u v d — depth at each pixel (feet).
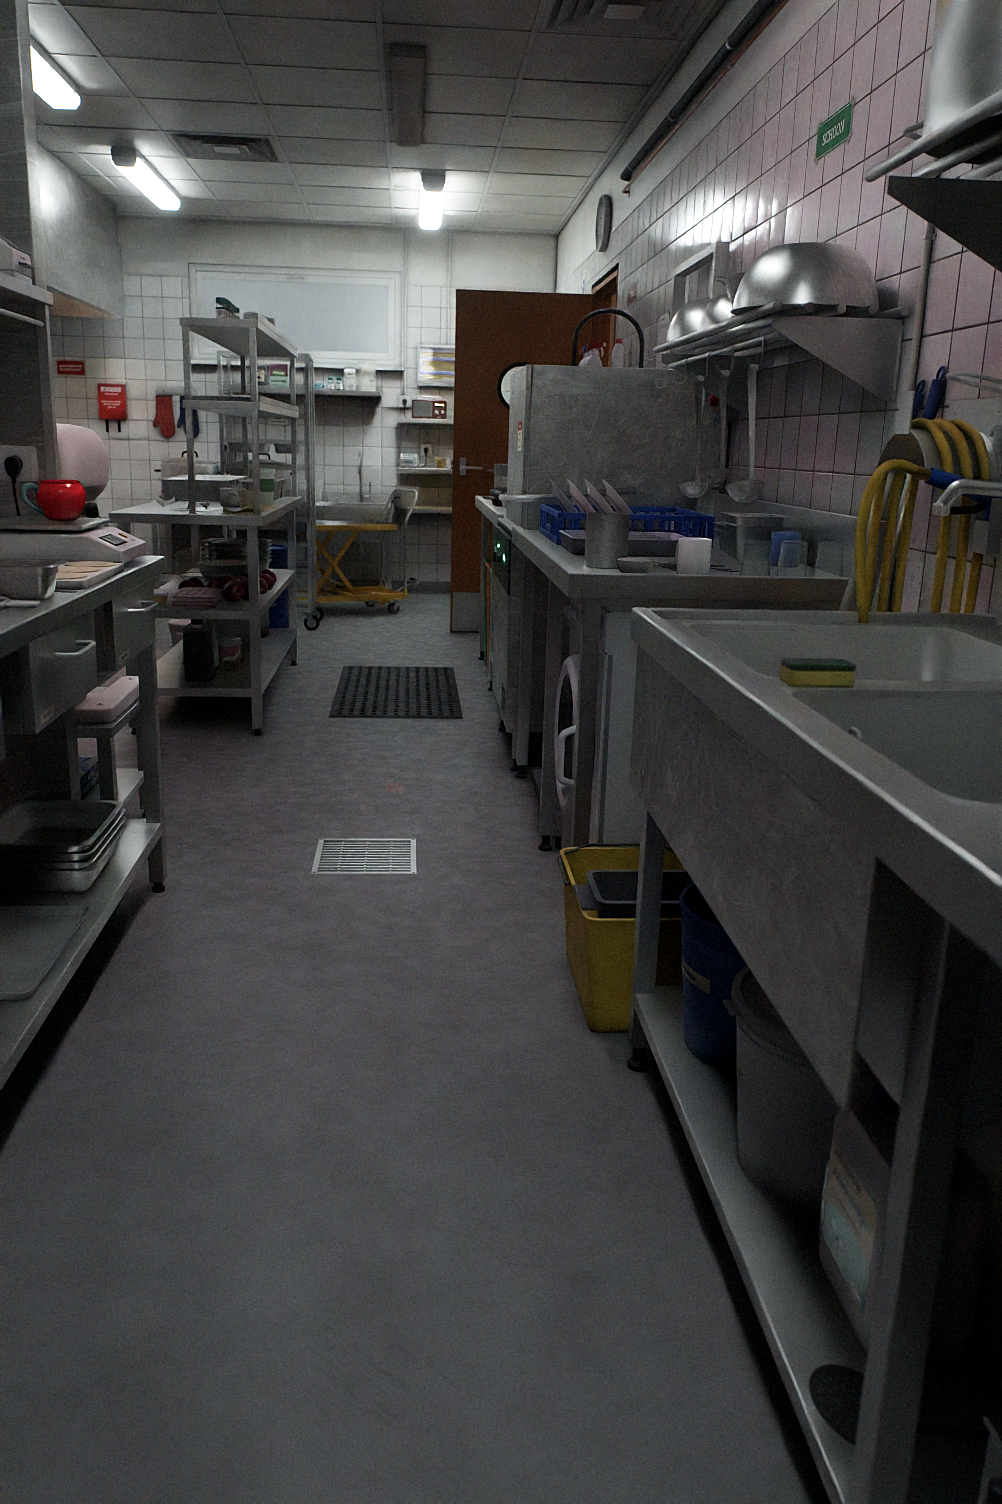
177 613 15.035
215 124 19.332
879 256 8.898
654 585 8.644
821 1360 4.392
